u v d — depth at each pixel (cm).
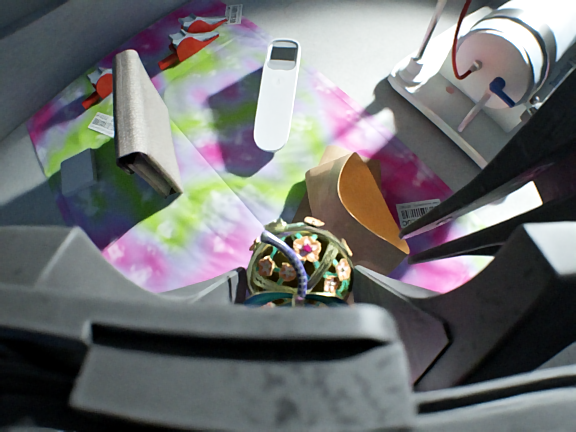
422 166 32.5
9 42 28.2
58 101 36.4
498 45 22.3
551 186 11.9
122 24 37.0
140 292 5.3
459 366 5.1
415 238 30.1
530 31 21.6
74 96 36.5
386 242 23.3
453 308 5.5
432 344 6.1
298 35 38.7
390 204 31.2
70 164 31.9
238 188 31.8
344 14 40.2
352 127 33.9
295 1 41.2
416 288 9.0
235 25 39.4
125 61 24.7
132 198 31.6
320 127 33.9
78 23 32.1
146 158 23.3
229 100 35.2
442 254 11.6
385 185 31.8
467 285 5.0
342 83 36.0
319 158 32.8
